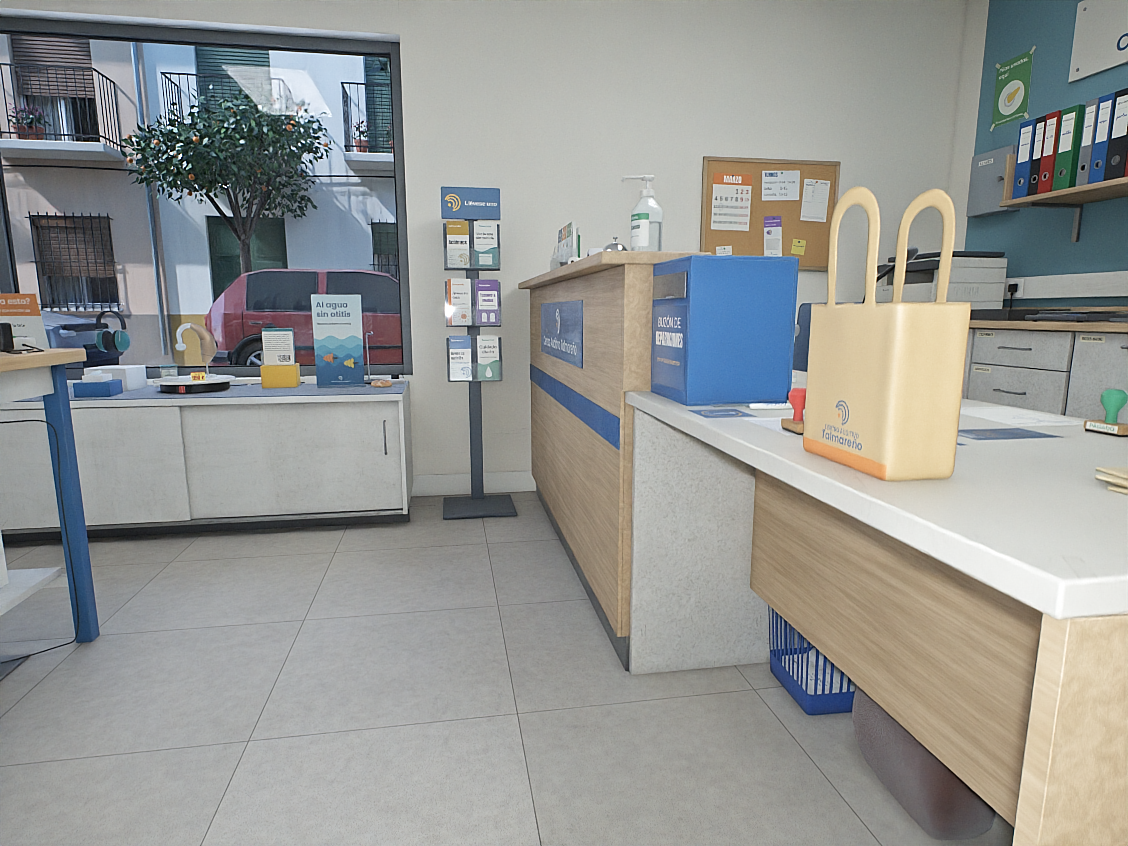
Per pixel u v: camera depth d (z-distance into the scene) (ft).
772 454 2.976
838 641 4.486
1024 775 1.732
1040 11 10.132
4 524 8.708
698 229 11.418
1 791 4.368
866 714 4.632
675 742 4.860
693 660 5.838
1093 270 9.428
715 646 5.851
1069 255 9.783
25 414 8.531
